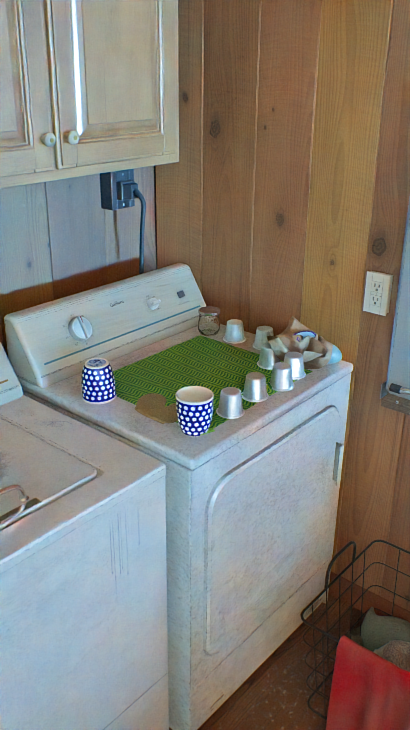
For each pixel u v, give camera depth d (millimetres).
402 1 1697
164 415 1712
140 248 2256
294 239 2106
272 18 1934
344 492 2275
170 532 1660
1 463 1506
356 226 1959
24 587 1293
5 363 1793
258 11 1955
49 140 1615
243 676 2034
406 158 1808
